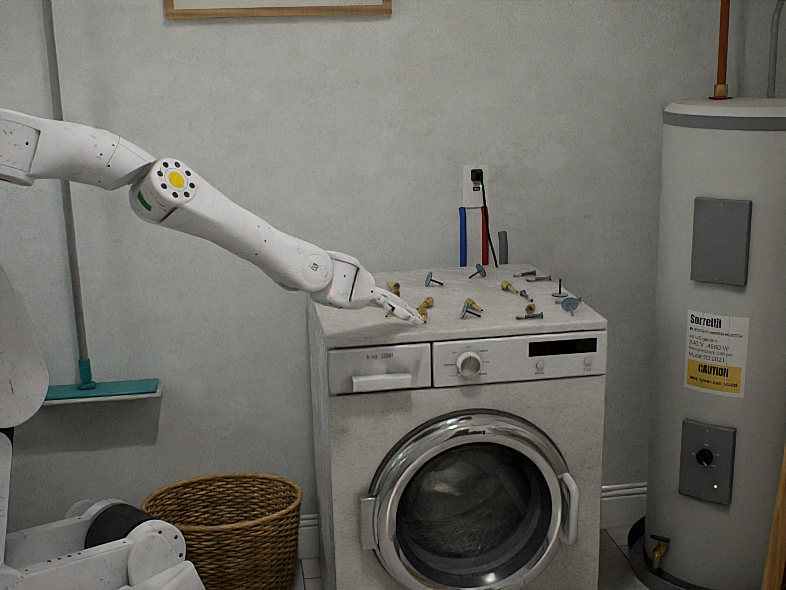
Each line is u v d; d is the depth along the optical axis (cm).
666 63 261.9
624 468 290.3
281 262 175.2
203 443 267.8
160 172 162.4
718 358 235.1
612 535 288.6
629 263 274.4
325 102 250.4
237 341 262.3
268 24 243.5
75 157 154.0
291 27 244.5
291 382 267.5
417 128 255.8
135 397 249.6
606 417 285.2
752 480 239.5
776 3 262.6
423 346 201.3
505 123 259.1
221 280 257.5
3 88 237.4
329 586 237.0
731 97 243.9
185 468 268.8
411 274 250.9
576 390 209.6
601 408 211.6
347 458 205.2
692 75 263.9
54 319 253.1
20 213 245.3
